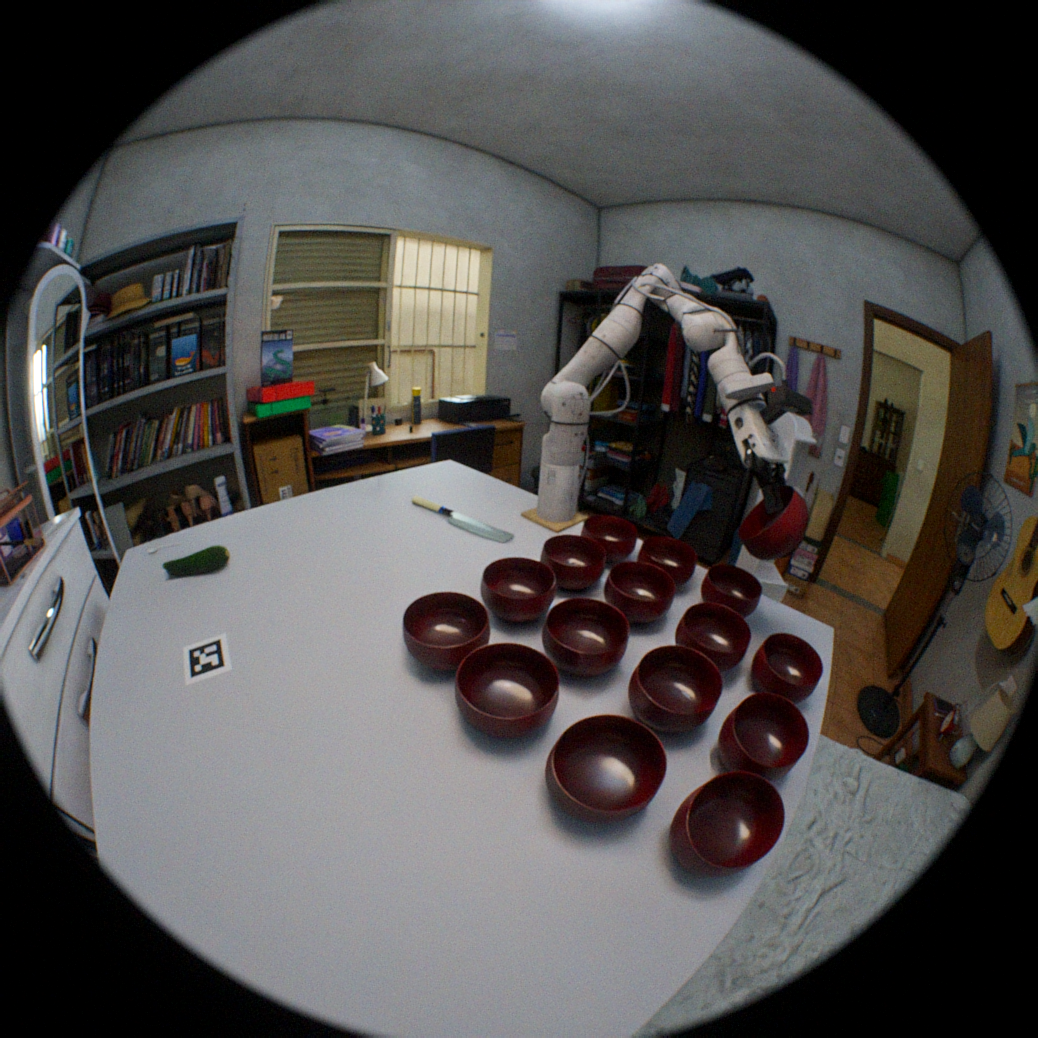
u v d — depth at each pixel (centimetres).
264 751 27.9
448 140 138.8
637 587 61.6
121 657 28.9
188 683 32.1
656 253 230.9
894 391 338.0
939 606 87.1
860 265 110.2
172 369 87.5
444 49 44.5
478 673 42.1
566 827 25.6
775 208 139.6
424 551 73.6
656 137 112.7
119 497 97.2
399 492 102.0
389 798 27.1
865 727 86.0
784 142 63.0
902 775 28.1
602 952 11.0
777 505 45.0
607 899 17.1
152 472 92.3
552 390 76.8
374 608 55.7
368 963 7.8
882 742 72.3
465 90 83.0
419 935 12.6
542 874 20.5
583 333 264.4
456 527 84.2
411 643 42.0
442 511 89.2
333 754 30.6
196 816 15.3
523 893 18.5
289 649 44.1
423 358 389.3
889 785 28.7
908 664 101.2
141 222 46.6
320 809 23.7
